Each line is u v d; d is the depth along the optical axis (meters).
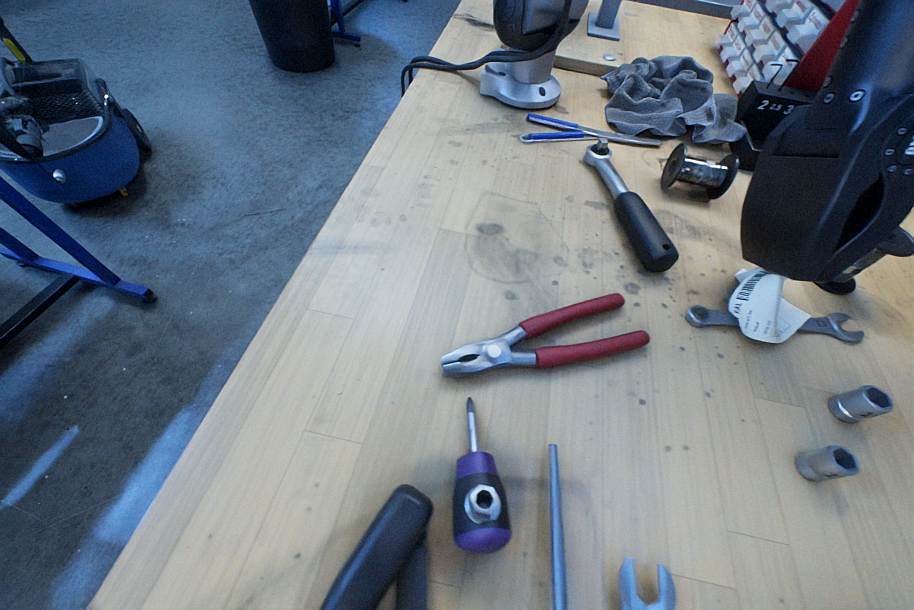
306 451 0.243
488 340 0.286
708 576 0.225
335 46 2.345
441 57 0.570
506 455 0.253
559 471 0.251
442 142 0.447
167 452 0.987
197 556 0.208
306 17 1.929
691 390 0.294
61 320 1.165
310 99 1.985
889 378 0.318
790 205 0.278
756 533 0.241
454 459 0.249
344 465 0.240
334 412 0.258
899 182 0.244
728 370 0.307
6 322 1.084
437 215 0.377
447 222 0.373
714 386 0.298
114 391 1.061
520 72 0.484
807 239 0.265
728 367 0.309
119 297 1.228
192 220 1.441
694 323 0.326
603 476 0.251
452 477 0.242
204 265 1.330
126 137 1.426
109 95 1.426
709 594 0.220
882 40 0.230
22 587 0.814
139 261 1.313
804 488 0.260
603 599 0.214
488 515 0.195
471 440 0.246
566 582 0.217
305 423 0.252
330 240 0.345
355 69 2.207
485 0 0.720
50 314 1.172
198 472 0.230
